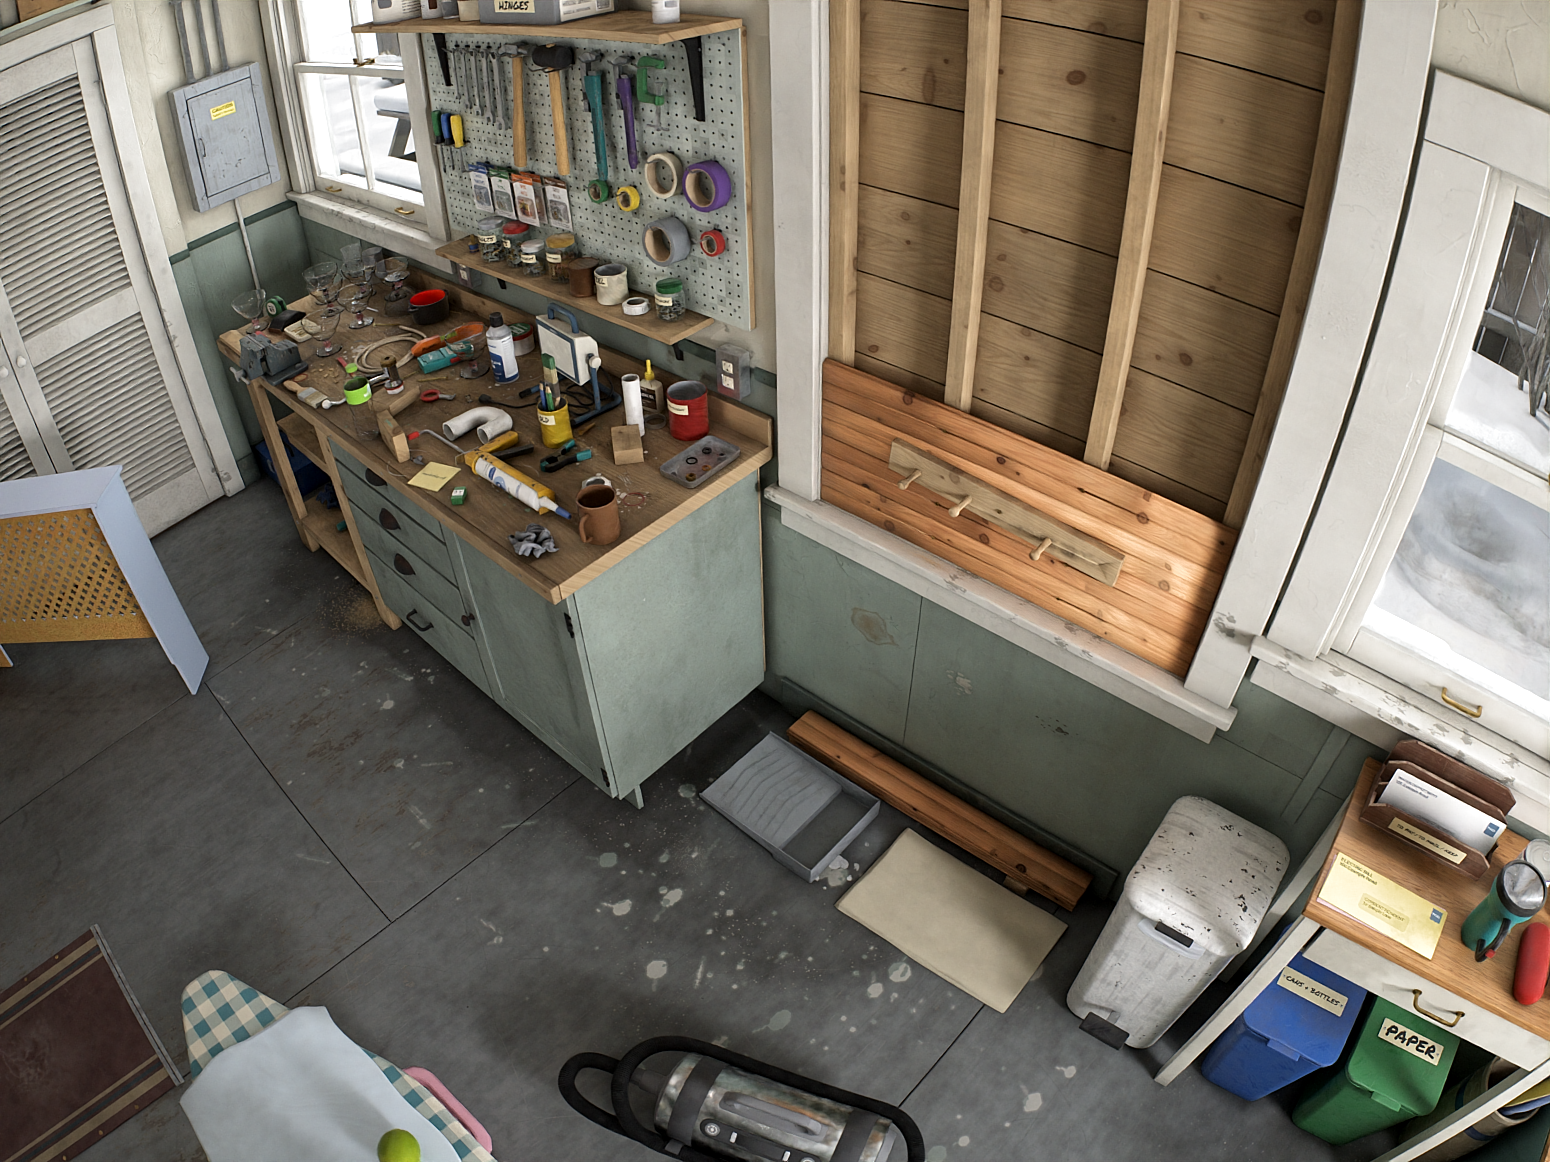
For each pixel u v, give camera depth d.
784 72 1.613
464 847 2.362
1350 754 1.503
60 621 2.711
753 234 1.907
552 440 2.188
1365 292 1.121
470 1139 1.013
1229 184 1.262
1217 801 1.790
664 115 1.862
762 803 2.431
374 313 2.854
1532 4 0.753
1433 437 1.186
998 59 1.409
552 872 2.309
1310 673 1.447
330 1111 1.019
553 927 2.181
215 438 3.476
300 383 2.520
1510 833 1.269
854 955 2.113
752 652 2.576
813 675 2.566
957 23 1.422
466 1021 1.964
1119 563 1.673
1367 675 1.428
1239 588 1.511
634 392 2.152
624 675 2.169
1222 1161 1.583
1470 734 1.297
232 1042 1.083
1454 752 1.285
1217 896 1.546
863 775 2.430
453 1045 1.911
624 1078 1.671
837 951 2.123
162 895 2.161
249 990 1.156
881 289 1.841
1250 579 1.487
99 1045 1.759
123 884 2.171
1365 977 1.216
